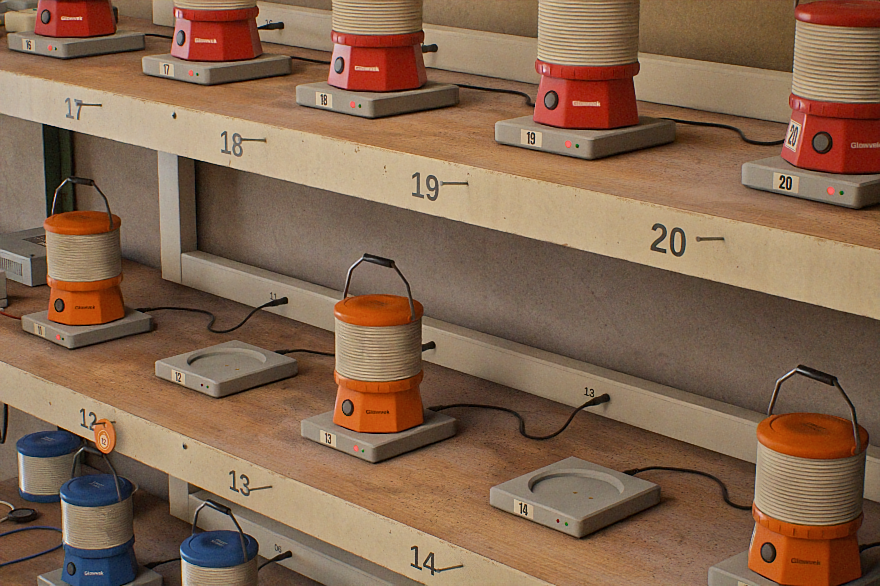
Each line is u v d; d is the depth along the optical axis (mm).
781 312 1821
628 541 1642
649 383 1936
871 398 1764
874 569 1537
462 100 1845
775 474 1491
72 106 1929
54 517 2581
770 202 1401
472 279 2125
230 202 2422
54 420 2073
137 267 2558
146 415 1959
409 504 1722
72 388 2044
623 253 1424
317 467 1814
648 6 1867
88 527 2279
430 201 1568
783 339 1825
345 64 1765
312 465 1819
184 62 1939
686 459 1844
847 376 1779
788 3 1747
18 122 2758
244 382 2034
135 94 1864
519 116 1758
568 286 2019
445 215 1558
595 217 1438
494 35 1989
